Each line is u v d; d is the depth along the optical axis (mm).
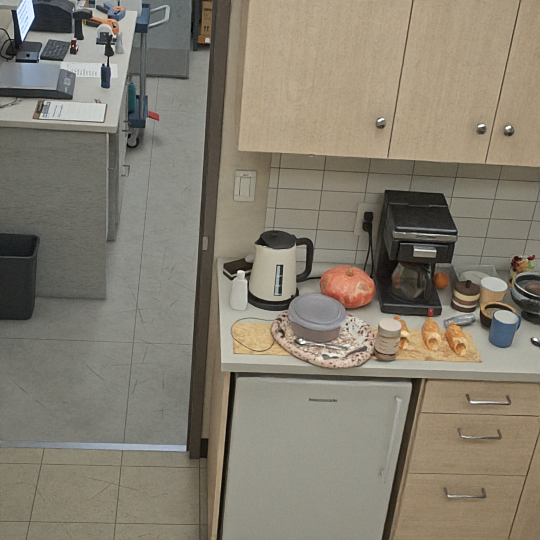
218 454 3146
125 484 3742
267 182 3311
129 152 6364
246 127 2871
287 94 2827
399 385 3038
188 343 4578
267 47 2752
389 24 2740
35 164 4456
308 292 3292
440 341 3066
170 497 3703
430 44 2776
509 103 2882
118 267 5113
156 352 4495
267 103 2837
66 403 4126
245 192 3314
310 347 2995
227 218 3371
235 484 3202
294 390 3021
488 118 2902
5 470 3751
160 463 3859
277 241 3112
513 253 3503
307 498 3253
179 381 4323
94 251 4703
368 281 3210
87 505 3631
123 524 3565
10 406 4078
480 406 3085
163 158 6329
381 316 3202
